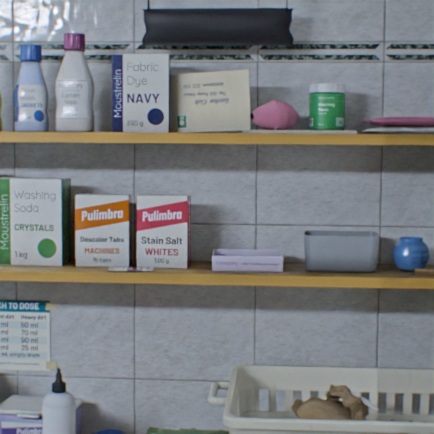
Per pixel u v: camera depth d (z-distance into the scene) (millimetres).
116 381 1856
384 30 1756
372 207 1784
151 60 1688
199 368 1839
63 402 1641
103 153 1820
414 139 1580
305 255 1673
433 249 1781
